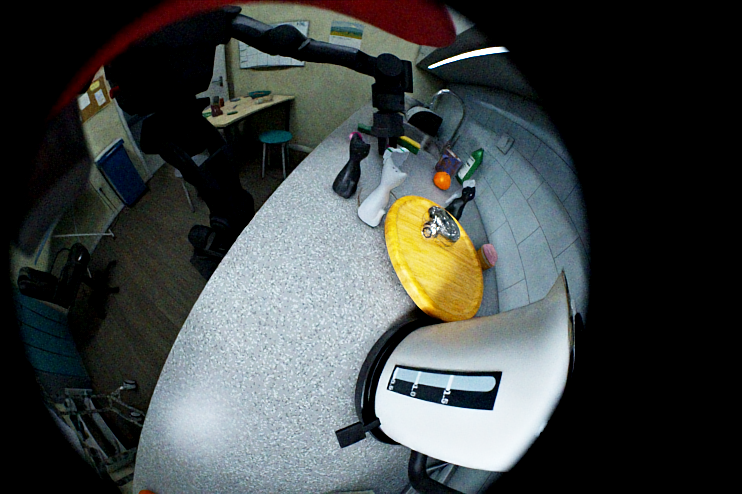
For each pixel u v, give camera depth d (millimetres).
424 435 56
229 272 217
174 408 125
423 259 212
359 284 223
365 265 236
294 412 147
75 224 641
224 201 503
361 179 328
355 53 173
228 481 78
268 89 1297
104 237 1205
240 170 1701
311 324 196
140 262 1129
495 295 227
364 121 557
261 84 1247
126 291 991
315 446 124
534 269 113
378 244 254
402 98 233
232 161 476
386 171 190
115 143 728
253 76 1156
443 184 346
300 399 155
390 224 224
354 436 105
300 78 1097
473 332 76
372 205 238
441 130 714
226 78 1095
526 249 146
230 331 184
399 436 81
